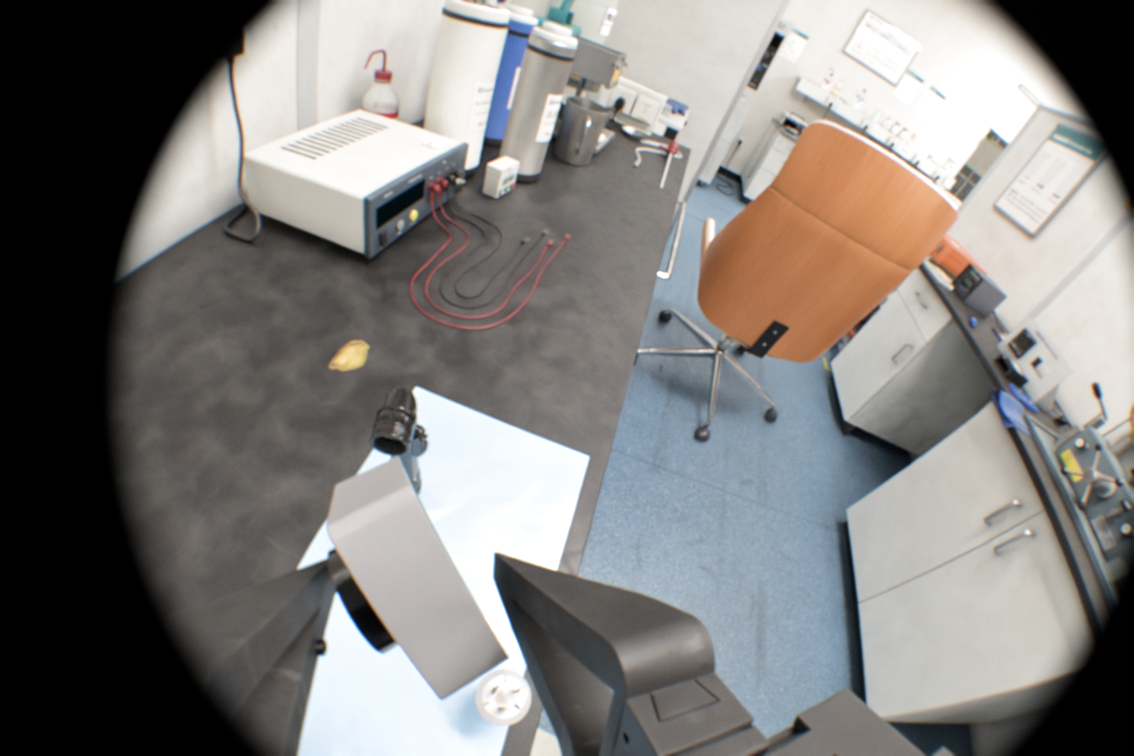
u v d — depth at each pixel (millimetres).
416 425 311
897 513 1356
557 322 621
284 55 468
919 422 1956
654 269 826
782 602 1352
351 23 556
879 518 1430
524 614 110
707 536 1424
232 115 438
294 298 466
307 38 488
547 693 91
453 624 94
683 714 62
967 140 3555
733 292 1342
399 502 88
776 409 2027
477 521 393
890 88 3439
